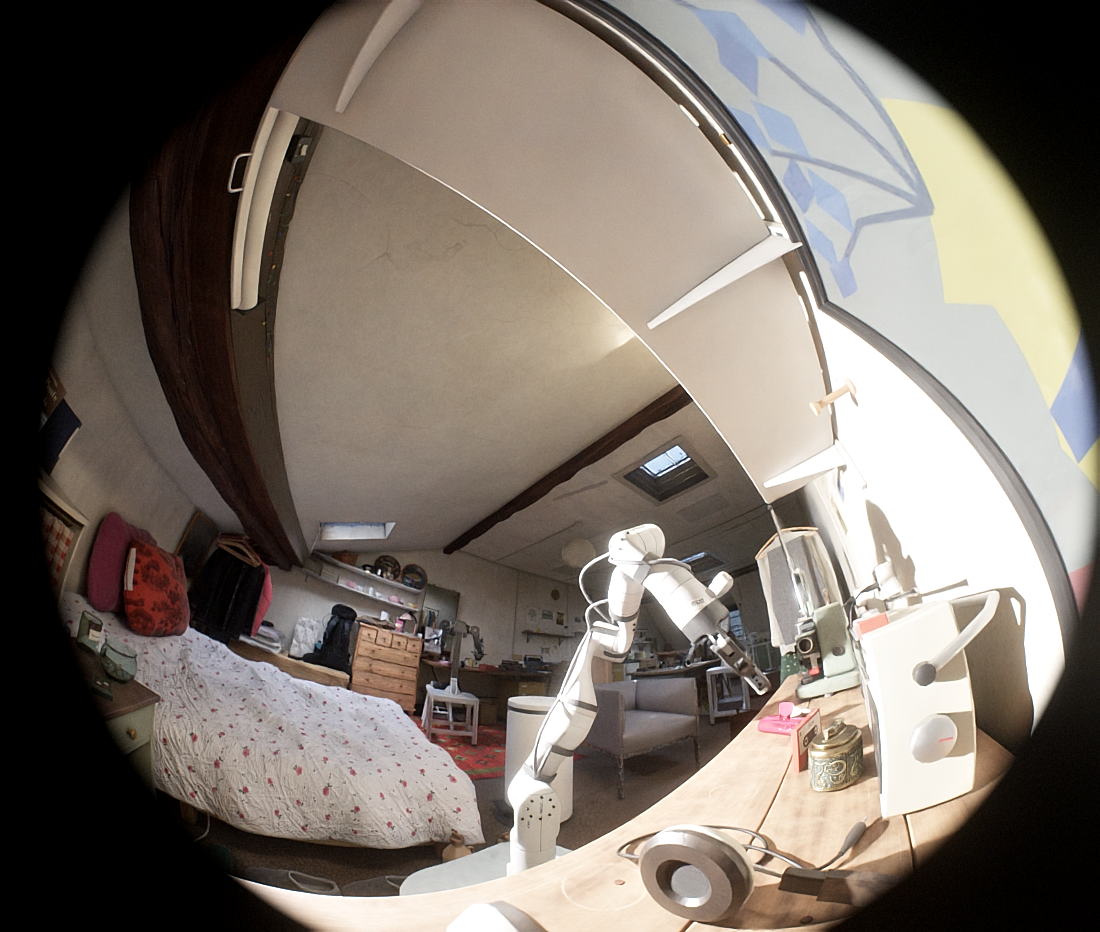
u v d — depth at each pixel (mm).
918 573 203
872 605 523
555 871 71
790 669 999
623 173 166
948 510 119
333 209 348
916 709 56
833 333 231
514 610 4230
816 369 315
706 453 2301
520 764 829
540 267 762
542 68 78
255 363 511
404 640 2553
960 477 94
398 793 411
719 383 359
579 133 135
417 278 648
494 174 165
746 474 2531
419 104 91
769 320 272
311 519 1742
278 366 640
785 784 130
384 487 1734
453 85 82
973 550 82
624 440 2014
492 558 4314
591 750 1714
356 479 1510
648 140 135
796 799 97
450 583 3731
